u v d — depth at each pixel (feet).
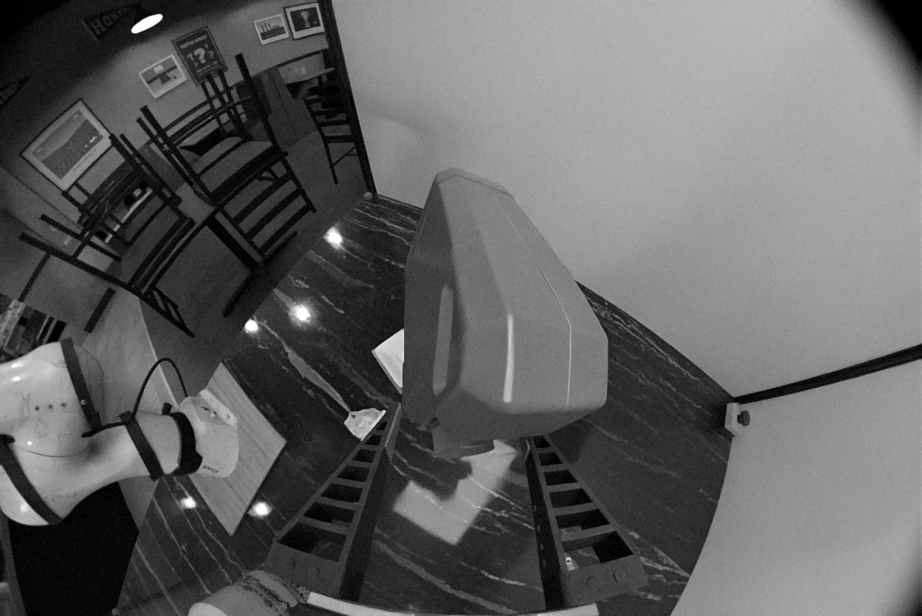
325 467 1.238
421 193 1.837
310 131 7.742
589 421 1.341
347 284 1.704
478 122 1.063
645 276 1.268
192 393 3.548
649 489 1.138
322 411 1.366
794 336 0.635
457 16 0.543
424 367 0.350
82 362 0.322
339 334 1.556
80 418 0.288
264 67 5.442
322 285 1.706
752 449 0.947
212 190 1.921
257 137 5.946
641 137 0.671
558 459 0.324
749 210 0.531
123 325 4.221
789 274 0.517
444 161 1.438
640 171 0.805
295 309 1.632
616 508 1.115
